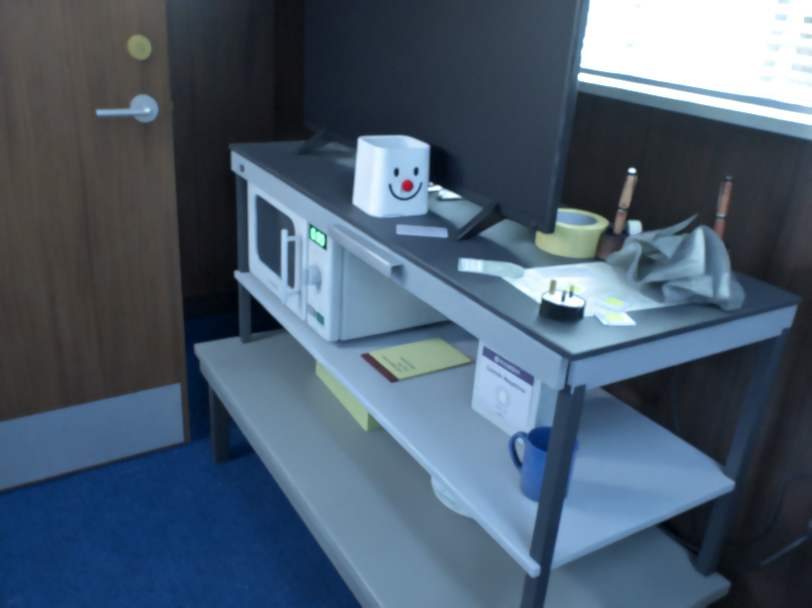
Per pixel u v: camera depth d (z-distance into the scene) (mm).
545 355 920
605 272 1150
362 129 1630
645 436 1354
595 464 1260
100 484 2020
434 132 1391
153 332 2017
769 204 1180
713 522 1292
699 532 1403
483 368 1342
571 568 1325
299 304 1673
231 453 2194
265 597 1693
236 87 2773
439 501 1473
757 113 1147
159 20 1730
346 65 1648
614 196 1456
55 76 1654
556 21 1078
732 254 1251
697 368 1349
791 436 1209
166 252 1952
